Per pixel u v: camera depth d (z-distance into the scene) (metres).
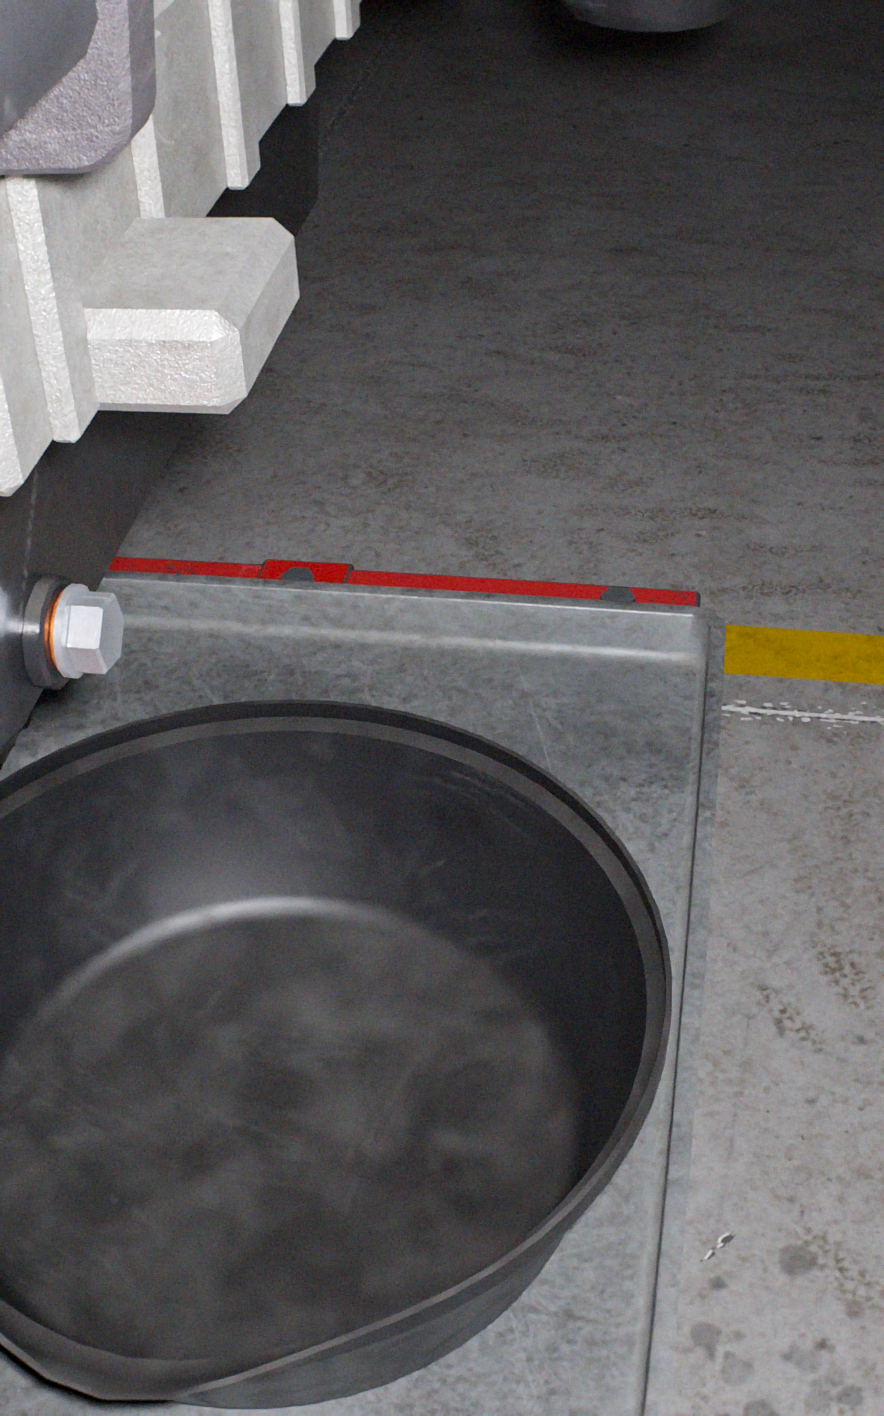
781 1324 0.822
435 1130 0.721
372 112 2.187
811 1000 0.989
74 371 0.296
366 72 2.323
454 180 1.984
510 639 0.988
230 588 0.998
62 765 0.769
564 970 0.745
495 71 2.304
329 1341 0.529
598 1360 0.636
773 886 1.063
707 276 1.752
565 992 0.747
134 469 0.457
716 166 1.996
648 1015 0.645
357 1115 0.729
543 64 2.322
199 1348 0.641
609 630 0.972
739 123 2.114
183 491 1.457
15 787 0.755
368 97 2.236
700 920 0.774
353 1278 0.664
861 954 1.015
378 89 2.261
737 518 1.390
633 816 0.876
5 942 0.758
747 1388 0.794
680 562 1.343
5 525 0.369
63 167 0.246
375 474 1.464
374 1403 0.625
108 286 0.308
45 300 0.283
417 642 0.997
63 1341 0.542
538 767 0.743
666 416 1.524
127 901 0.802
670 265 1.775
